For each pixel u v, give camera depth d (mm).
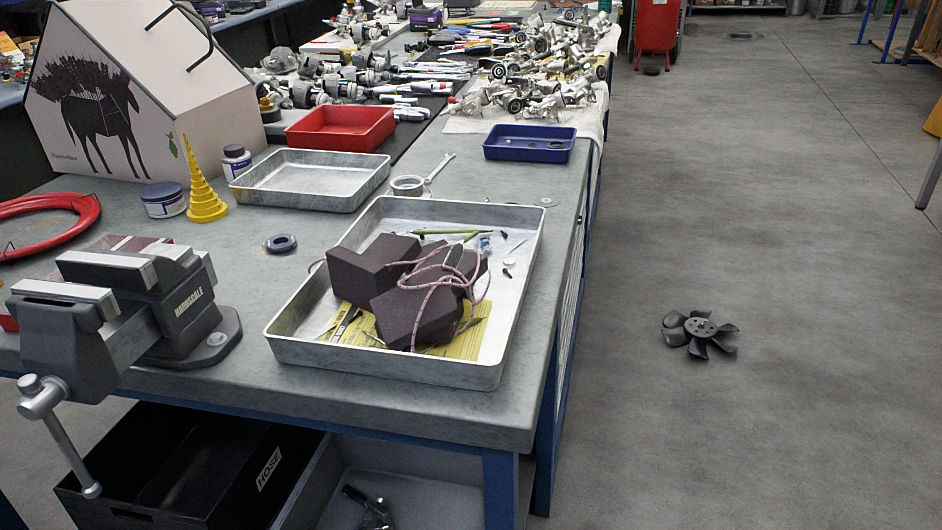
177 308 743
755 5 7022
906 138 3729
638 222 2956
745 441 1790
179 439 1588
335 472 1459
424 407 696
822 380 1991
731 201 3106
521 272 922
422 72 1913
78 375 620
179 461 1545
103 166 1294
